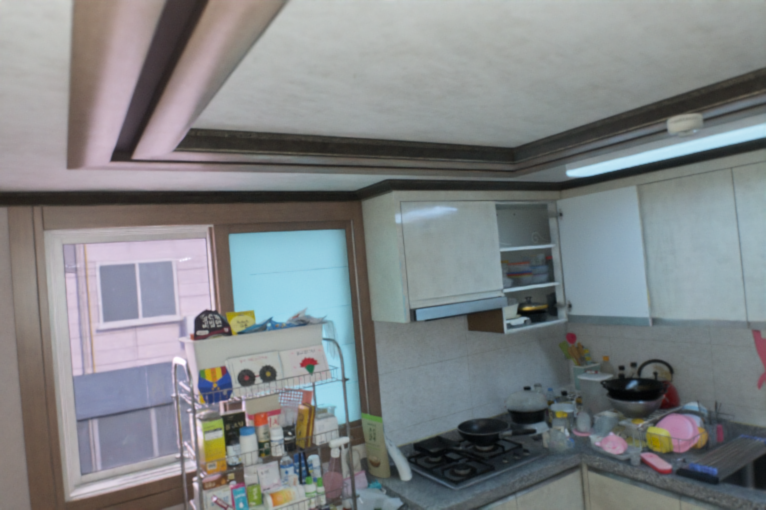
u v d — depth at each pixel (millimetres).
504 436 2599
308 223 2541
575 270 2916
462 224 2620
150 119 1181
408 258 2435
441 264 2533
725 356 2587
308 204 2518
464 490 2250
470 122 1695
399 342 2746
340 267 2626
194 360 1831
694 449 2389
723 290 2294
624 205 2637
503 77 1293
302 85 1228
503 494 2270
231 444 1761
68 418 2101
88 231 2087
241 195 2337
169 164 1631
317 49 1036
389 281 2489
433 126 1706
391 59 1120
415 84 1290
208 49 848
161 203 2182
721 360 2605
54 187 1870
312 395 2137
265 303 2412
